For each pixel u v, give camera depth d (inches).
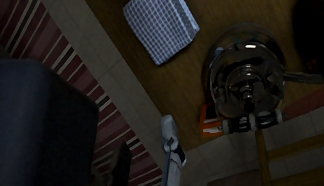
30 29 67.23
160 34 21.15
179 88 26.29
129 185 88.94
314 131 55.94
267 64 17.38
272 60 17.14
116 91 68.80
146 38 21.71
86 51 65.04
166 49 21.84
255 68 17.63
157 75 26.34
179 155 5.58
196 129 28.39
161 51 22.07
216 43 20.22
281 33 20.40
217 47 19.19
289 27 19.95
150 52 22.44
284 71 17.35
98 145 82.95
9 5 65.38
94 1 24.31
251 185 63.20
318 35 19.42
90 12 58.86
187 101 26.82
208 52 22.00
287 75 17.04
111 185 5.76
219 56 18.42
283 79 17.47
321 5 13.64
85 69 68.03
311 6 16.20
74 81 71.57
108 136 79.12
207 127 23.20
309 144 30.87
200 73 24.61
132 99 68.47
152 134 72.86
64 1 59.53
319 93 32.29
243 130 14.91
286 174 64.88
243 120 14.86
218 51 18.72
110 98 70.82
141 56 25.77
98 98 72.02
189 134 29.10
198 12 21.70
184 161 5.70
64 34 64.52
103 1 24.01
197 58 23.90
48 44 67.78
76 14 60.34
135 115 71.16
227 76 18.77
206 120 23.58
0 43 74.23
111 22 24.88
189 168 75.09
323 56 20.08
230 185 68.19
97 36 61.65
